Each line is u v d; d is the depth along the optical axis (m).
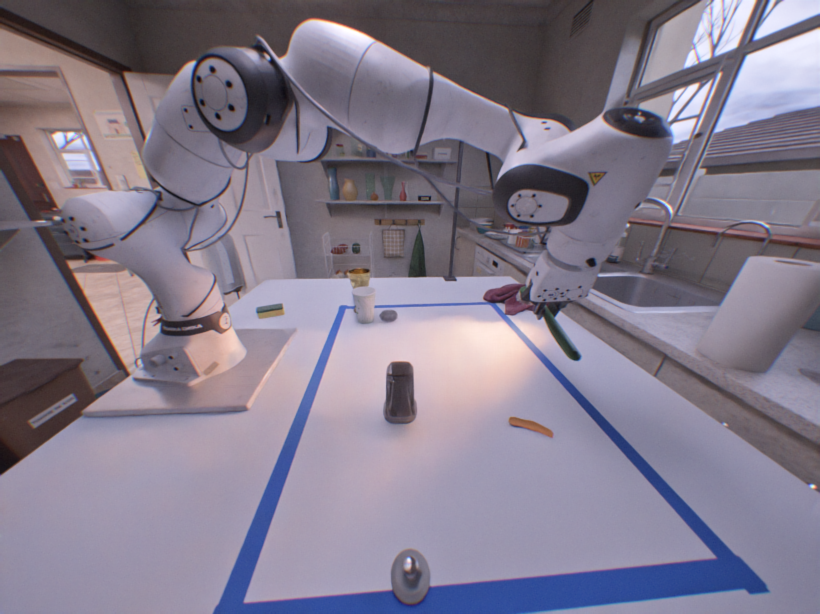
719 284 0.978
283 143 0.349
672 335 0.667
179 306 0.509
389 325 0.832
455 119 0.374
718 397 0.552
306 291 1.104
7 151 4.391
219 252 1.964
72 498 0.358
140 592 0.275
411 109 0.314
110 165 2.232
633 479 0.390
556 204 0.309
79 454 0.417
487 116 0.368
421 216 2.577
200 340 0.547
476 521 0.339
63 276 1.456
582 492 0.373
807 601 0.272
